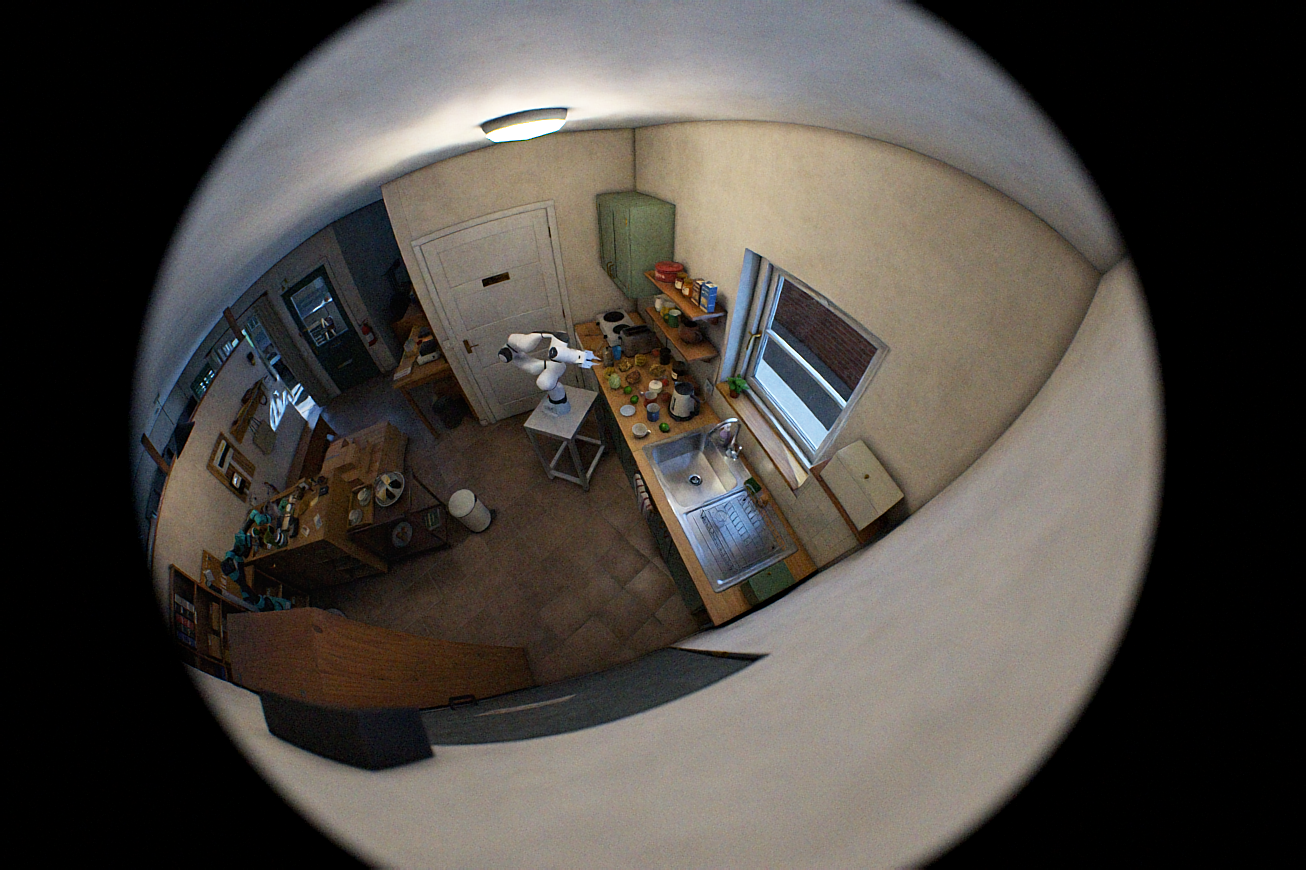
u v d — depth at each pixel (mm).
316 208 538
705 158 1120
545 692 973
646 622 2031
